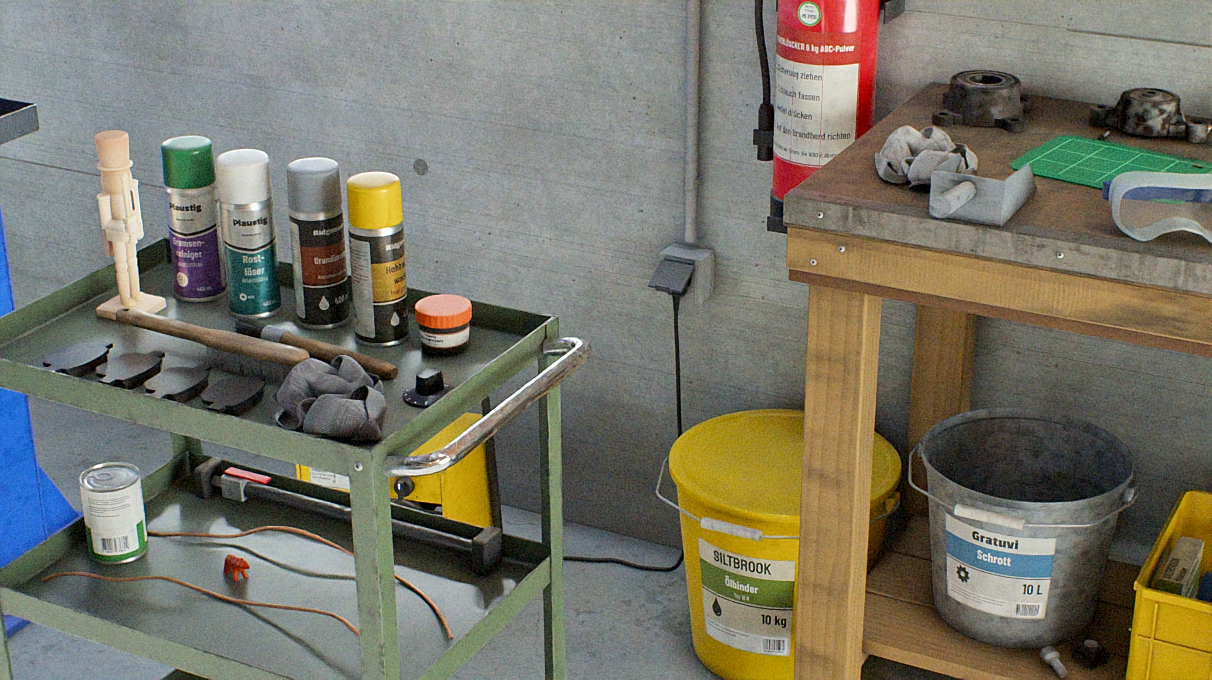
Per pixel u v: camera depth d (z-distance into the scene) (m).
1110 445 2.728
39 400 3.941
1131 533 2.951
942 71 2.820
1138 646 2.538
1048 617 2.651
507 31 3.146
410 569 2.443
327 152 3.414
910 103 2.734
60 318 2.387
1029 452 2.820
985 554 2.620
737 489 2.874
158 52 3.513
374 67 3.298
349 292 2.428
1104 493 2.569
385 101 3.313
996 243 2.270
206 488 2.609
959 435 2.794
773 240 3.056
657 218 3.143
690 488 2.871
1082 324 2.274
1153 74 2.677
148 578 2.388
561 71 3.126
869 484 2.588
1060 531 2.579
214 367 2.250
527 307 3.333
